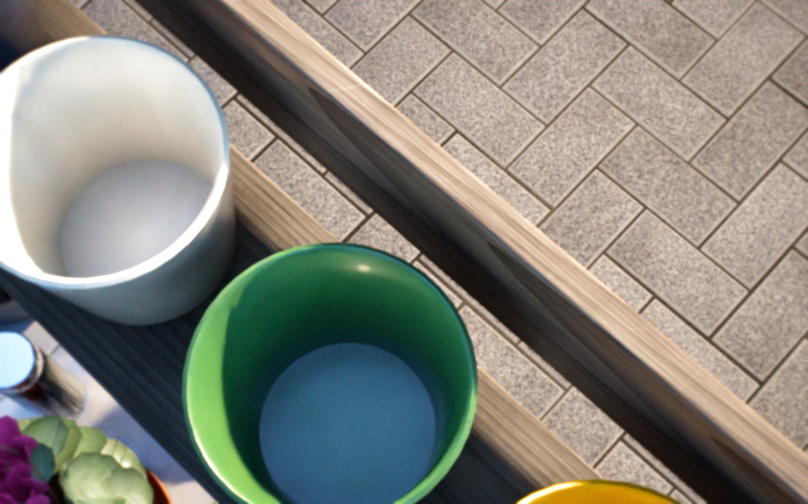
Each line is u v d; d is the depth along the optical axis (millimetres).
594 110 2041
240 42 595
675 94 2047
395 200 601
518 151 2021
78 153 672
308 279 585
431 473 526
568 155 2014
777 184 1988
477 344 1908
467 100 2052
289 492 635
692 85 2053
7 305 950
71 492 822
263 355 623
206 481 645
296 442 644
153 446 995
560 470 643
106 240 685
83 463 829
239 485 536
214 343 563
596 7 2107
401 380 654
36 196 656
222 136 581
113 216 690
